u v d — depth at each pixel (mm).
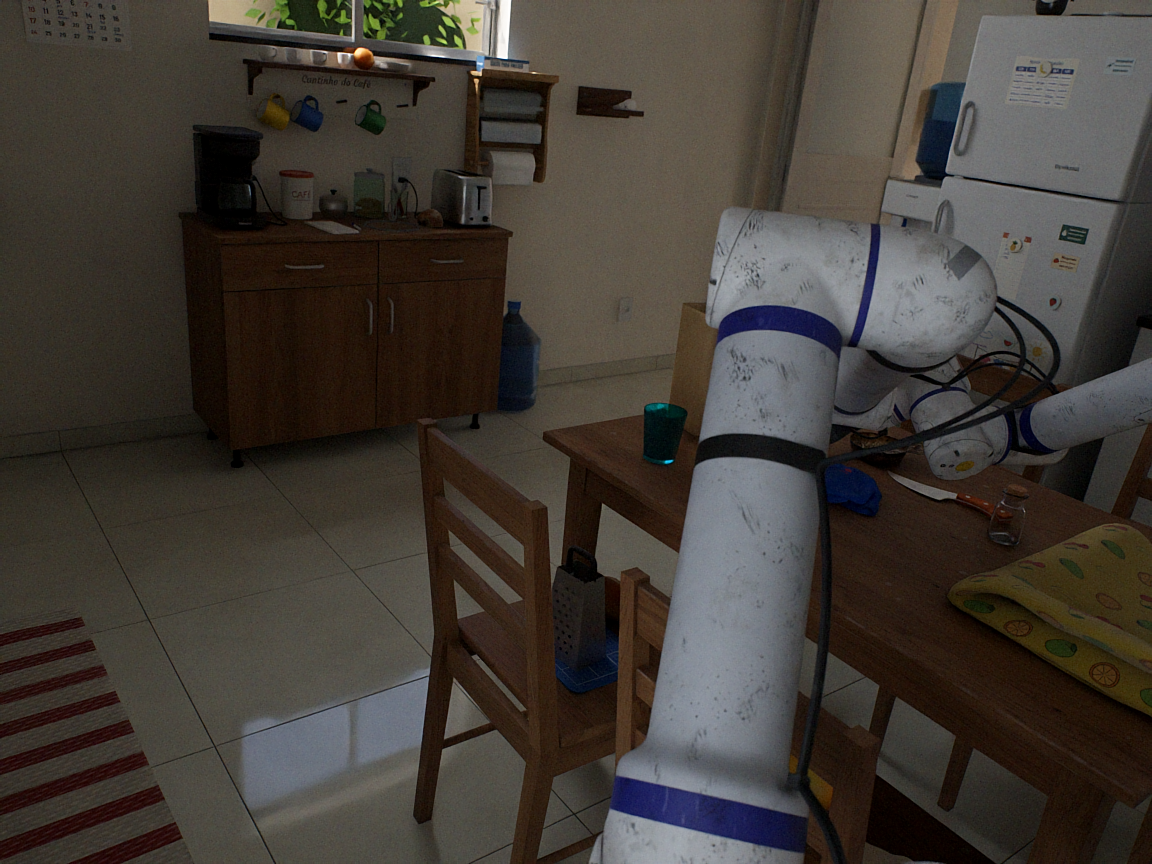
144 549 2804
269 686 2268
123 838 1802
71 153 3081
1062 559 1493
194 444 3546
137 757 2002
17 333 3173
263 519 3048
